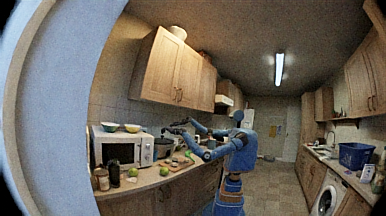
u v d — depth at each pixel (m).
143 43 1.049
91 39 0.174
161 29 0.944
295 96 3.299
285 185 1.616
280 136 3.433
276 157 3.342
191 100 1.358
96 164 0.470
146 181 0.588
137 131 0.841
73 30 0.129
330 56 0.877
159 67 0.971
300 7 0.528
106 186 0.375
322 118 1.422
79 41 0.150
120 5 0.210
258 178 2.147
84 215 0.109
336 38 0.551
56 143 0.114
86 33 0.159
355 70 0.420
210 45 1.550
